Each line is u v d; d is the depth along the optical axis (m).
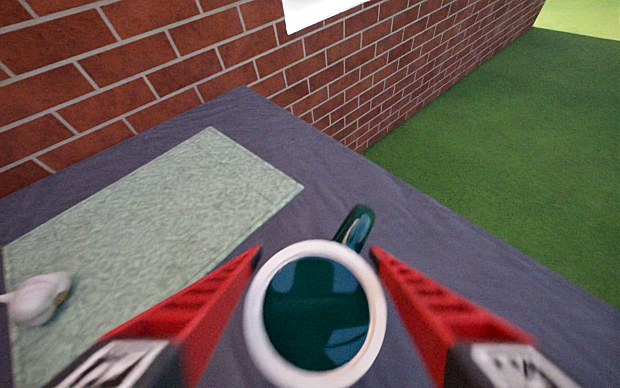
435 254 0.330
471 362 0.059
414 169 1.485
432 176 1.432
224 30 0.701
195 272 0.354
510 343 0.064
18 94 0.515
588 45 2.160
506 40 2.279
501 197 1.281
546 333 0.259
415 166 1.500
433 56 1.561
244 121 0.608
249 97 0.685
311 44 0.917
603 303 0.270
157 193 0.473
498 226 1.179
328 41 0.961
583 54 2.075
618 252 1.035
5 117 0.521
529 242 1.111
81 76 0.562
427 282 0.103
